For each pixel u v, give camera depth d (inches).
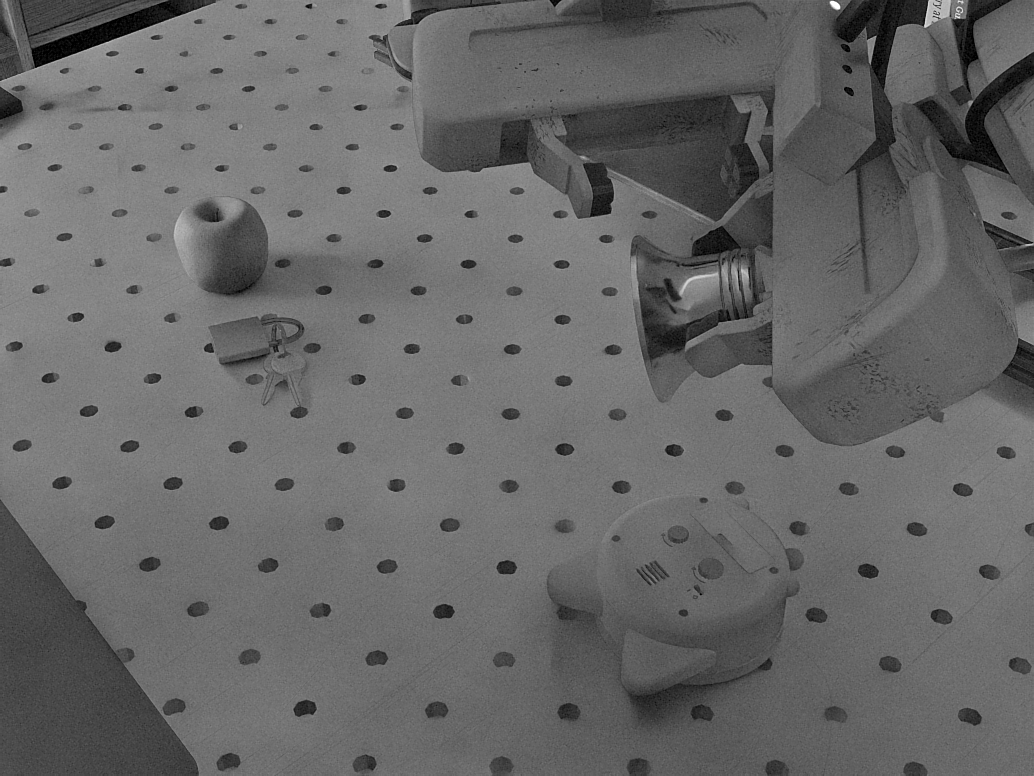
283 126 51.44
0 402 39.74
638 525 33.10
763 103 26.11
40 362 41.09
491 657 32.58
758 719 31.17
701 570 31.78
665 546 32.58
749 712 31.32
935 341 18.84
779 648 32.69
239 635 33.17
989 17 20.11
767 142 48.10
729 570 31.99
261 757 30.56
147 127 51.50
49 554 35.23
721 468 37.34
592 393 39.74
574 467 37.43
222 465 37.65
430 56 25.75
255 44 56.49
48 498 36.76
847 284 20.08
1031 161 19.29
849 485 36.93
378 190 48.04
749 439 38.20
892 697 31.58
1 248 45.62
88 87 53.89
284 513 36.24
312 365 40.84
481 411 39.21
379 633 33.17
